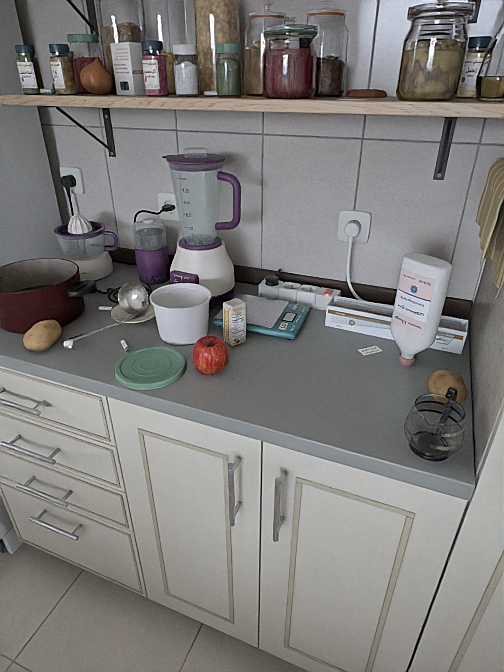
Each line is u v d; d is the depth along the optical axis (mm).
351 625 977
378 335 1056
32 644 1297
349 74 1005
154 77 963
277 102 855
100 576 1355
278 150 1143
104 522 1187
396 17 925
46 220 1406
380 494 766
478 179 1004
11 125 1232
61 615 1367
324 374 925
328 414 815
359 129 1049
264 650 1179
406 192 1074
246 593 1081
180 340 1016
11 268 1164
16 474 1253
